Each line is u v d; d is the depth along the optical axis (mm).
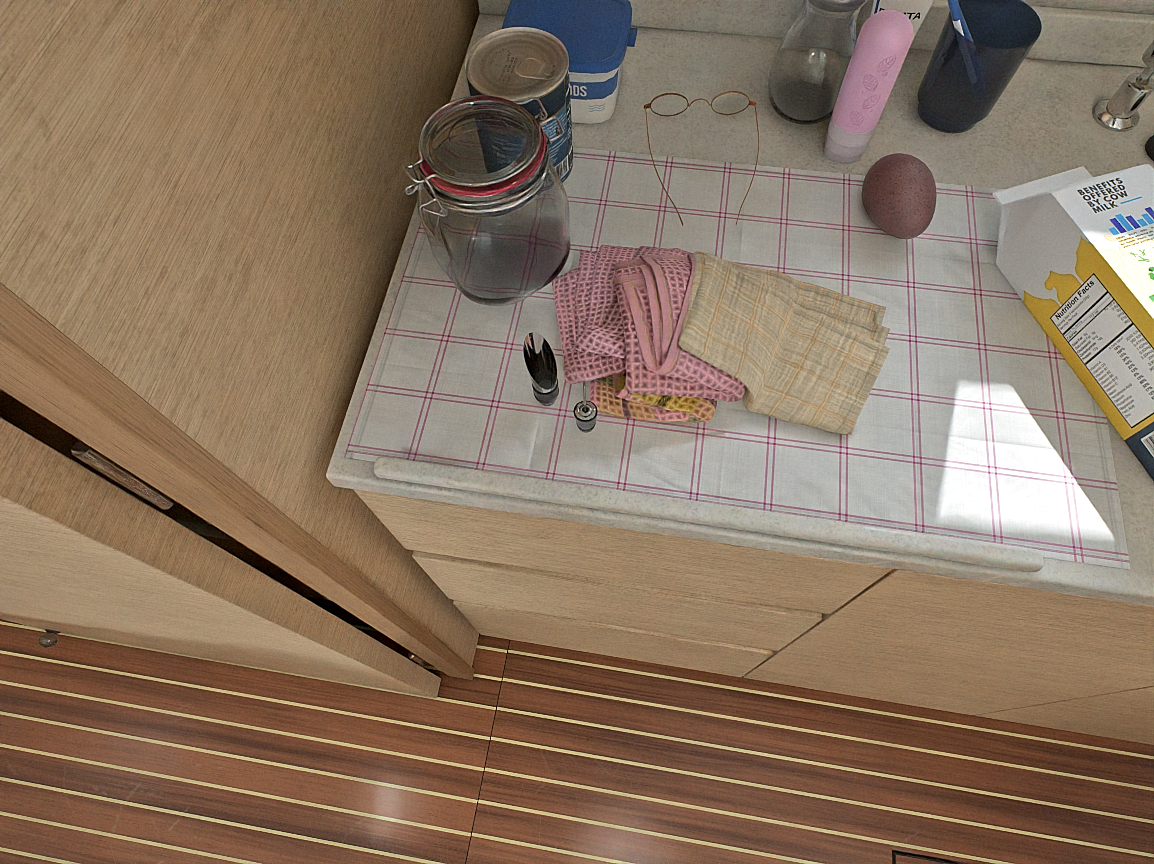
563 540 668
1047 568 530
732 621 860
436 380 612
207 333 437
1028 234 599
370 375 616
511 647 1373
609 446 581
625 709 1321
